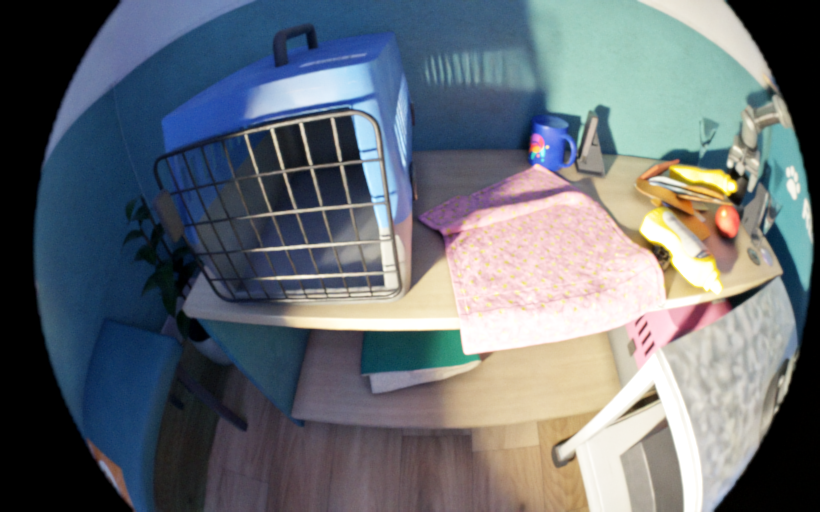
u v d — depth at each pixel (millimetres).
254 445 750
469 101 688
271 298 404
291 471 702
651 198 583
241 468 684
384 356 817
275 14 533
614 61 580
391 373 795
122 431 324
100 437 266
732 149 445
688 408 255
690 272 379
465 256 483
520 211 537
